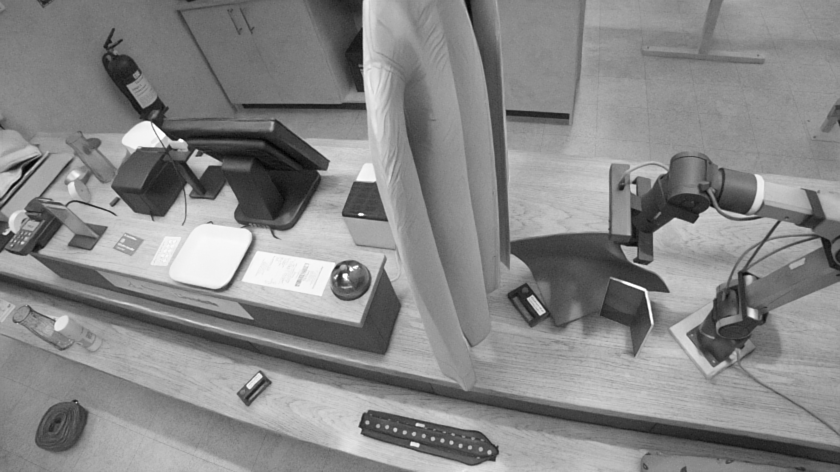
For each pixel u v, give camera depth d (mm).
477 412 1152
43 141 1946
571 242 930
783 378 853
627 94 2775
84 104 2235
